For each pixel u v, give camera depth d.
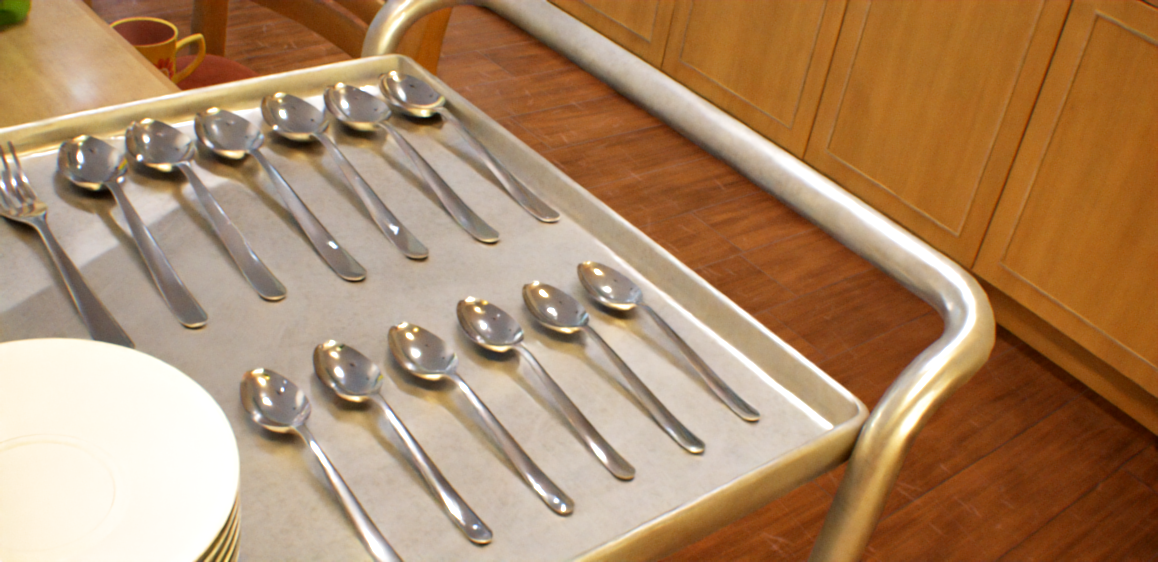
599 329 0.635
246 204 0.680
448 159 0.757
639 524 0.500
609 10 2.841
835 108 2.396
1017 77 2.052
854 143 2.381
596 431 0.562
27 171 0.673
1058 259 2.082
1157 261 1.929
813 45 2.394
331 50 2.822
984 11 2.071
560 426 0.568
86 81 1.028
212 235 0.650
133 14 2.837
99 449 0.448
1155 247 1.926
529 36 3.062
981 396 2.094
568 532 0.512
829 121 2.417
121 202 0.634
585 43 0.767
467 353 0.601
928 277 0.603
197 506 0.420
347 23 1.533
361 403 0.558
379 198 0.693
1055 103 2.009
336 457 0.527
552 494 0.526
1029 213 2.107
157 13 2.860
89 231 0.634
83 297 0.579
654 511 0.531
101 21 1.134
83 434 0.454
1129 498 1.919
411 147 0.733
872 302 2.289
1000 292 2.279
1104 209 1.985
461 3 0.843
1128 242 1.964
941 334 2.237
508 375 0.592
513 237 0.695
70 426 0.455
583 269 0.665
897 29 2.228
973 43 2.107
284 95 0.766
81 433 0.454
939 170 2.238
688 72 2.692
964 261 2.245
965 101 2.153
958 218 2.232
